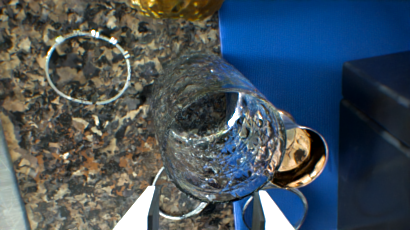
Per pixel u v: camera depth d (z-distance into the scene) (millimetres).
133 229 204
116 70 459
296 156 486
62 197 503
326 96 500
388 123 411
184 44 459
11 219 500
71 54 447
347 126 478
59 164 488
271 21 461
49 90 457
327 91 498
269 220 216
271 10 457
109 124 479
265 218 220
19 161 481
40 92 457
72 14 434
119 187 508
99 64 455
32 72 449
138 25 446
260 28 461
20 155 478
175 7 425
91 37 444
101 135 483
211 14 442
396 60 453
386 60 456
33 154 480
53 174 491
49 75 448
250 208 538
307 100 499
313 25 469
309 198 546
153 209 227
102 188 506
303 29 469
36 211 505
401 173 405
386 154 421
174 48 459
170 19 448
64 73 453
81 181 499
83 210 512
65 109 467
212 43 463
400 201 414
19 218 500
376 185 446
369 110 436
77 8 432
